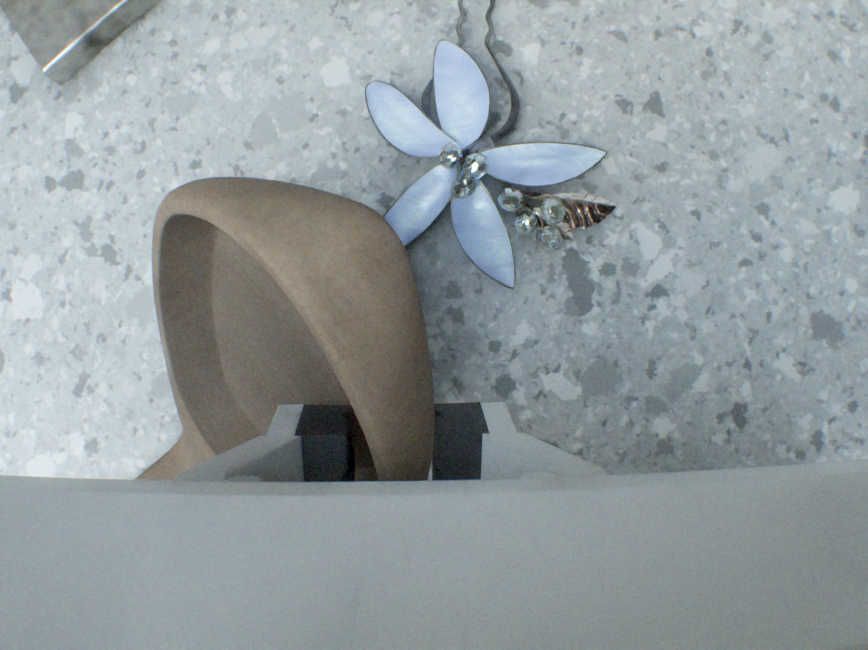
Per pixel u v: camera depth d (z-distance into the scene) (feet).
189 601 0.208
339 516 0.258
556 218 0.527
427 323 0.585
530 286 0.580
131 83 0.614
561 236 0.541
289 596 0.213
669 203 0.574
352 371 0.312
